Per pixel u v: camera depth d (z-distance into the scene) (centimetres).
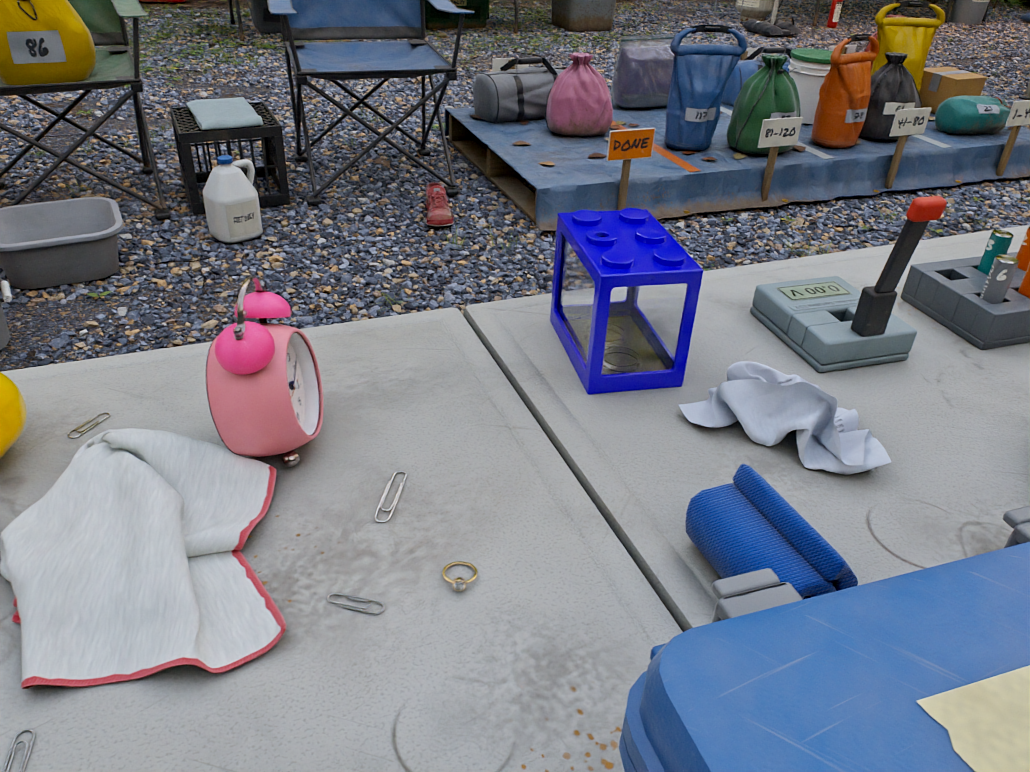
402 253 261.3
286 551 47.6
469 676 40.9
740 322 73.8
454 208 297.0
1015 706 25.7
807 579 41.6
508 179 319.2
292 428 50.9
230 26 560.3
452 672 41.1
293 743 37.5
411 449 56.2
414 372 64.5
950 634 28.1
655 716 26.4
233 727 38.0
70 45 256.0
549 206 278.5
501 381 63.9
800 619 28.4
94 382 61.4
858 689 26.1
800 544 43.1
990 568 30.9
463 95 435.0
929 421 61.7
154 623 41.5
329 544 48.2
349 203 297.1
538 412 61.1
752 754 24.0
